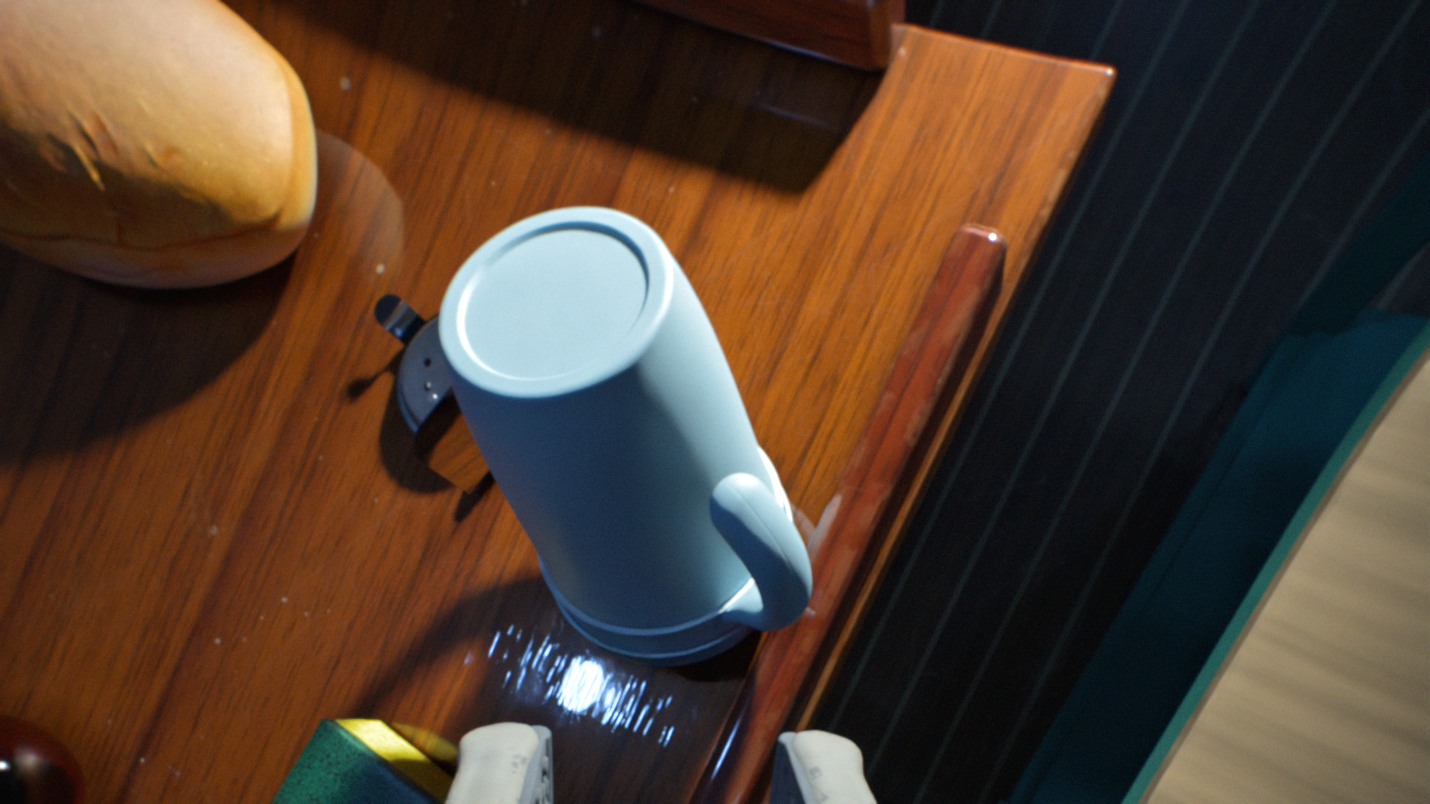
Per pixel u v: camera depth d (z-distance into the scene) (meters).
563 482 0.200
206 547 0.353
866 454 0.258
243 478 0.350
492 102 0.330
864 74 0.295
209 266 0.333
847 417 0.290
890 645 1.016
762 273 0.300
